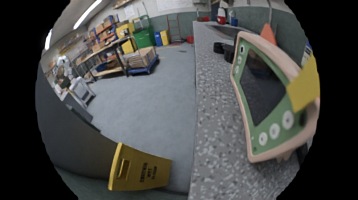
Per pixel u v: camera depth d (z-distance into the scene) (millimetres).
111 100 1460
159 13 2369
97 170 290
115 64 2068
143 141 926
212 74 112
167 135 956
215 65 126
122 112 1241
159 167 567
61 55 1320
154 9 2239
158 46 3124
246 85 64
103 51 1370
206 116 75
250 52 51
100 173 301
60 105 163
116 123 1115
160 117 1123
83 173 173
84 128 302
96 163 308
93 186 146
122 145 352
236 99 82
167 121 1075
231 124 66
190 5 2048
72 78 1030
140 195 314
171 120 1079
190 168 689
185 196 423
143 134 986
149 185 406
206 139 62
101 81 2091
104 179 307
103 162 368
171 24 2693
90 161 270
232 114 72
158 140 925
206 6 1978
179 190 538
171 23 2662
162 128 1020
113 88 1713
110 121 1145
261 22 352
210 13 1992
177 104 1228
